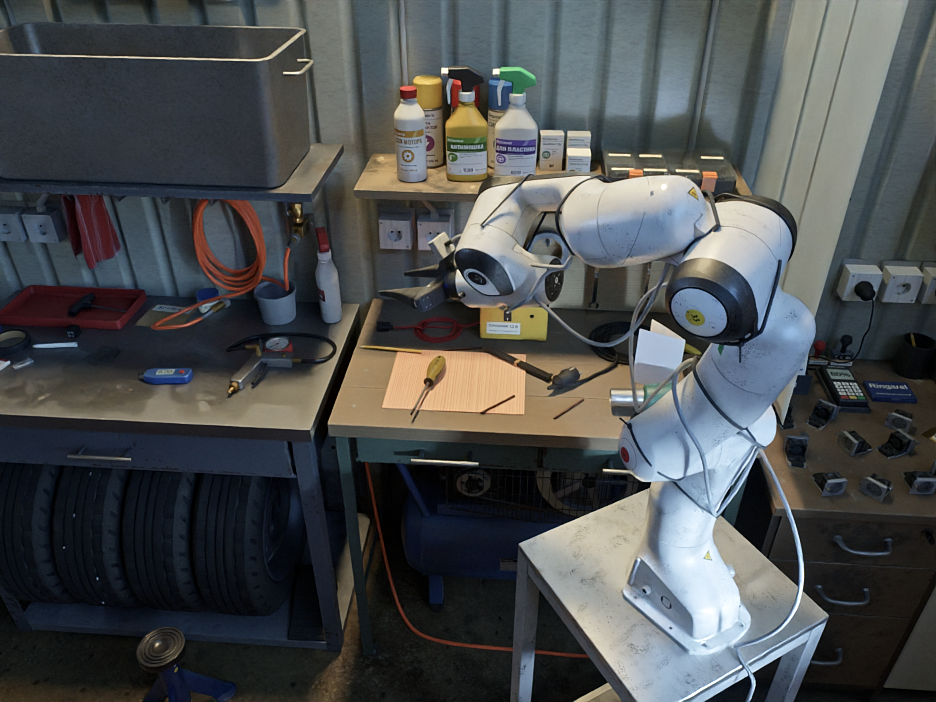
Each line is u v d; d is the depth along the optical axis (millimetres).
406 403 1715
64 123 1569
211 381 1819
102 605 2079
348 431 1668
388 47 1740
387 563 2270
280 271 2090
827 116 1755
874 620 1853
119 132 1573
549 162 1768
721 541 1411
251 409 1731
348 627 2247
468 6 1679
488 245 1132
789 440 1757
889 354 2098
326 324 2035
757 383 954
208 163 1600
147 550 1923
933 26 1638
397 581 2387
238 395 1774
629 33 1686
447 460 1676
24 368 1860
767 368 933
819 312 2041
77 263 2122
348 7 1709
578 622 1264
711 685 1175
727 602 1223
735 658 1210
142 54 1764
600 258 981
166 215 2019
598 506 1989
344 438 1719
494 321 1905
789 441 1755
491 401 1723
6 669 2128
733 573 1285
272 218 2003
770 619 1271
